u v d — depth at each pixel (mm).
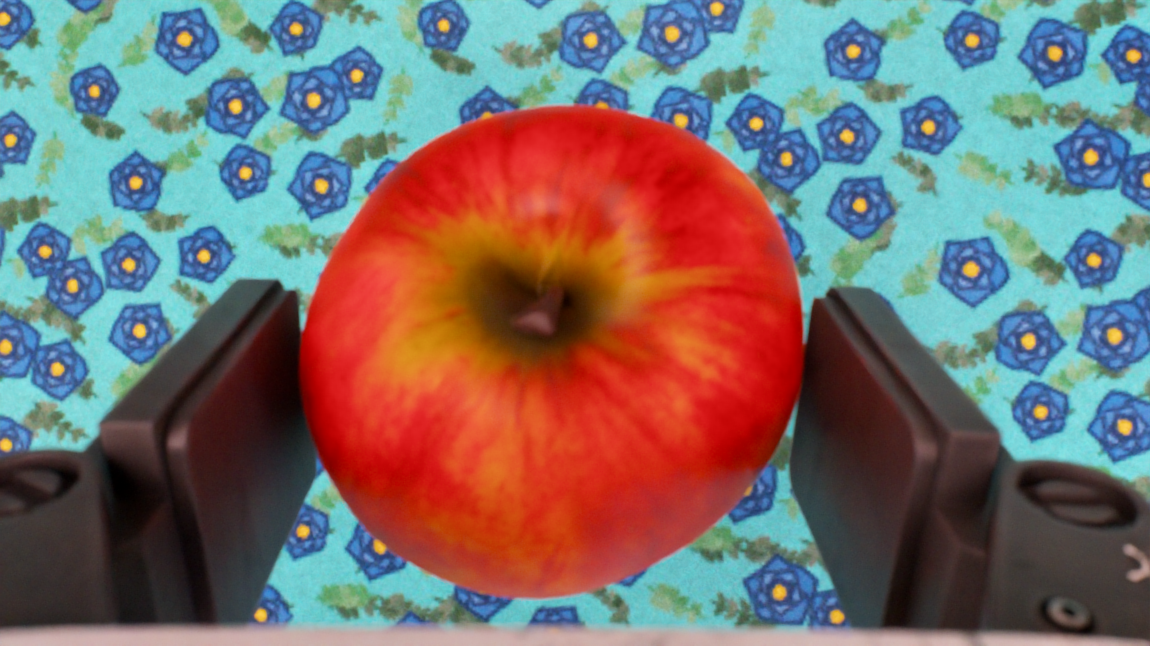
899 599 88
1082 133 310
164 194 327
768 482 314
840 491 103
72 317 328
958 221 312
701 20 318
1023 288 310
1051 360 309
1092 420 308
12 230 330
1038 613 61
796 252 315
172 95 327
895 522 86
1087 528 70
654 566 315
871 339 99
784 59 316
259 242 325
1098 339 309
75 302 328
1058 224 310
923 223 312
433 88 322
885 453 89
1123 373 308
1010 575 65
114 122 328
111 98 329
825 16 316
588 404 91
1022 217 311
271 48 326
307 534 322
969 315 311
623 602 315
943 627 81
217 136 326
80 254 328
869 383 94
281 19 326
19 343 329
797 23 316
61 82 330
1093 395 308
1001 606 62
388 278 96
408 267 96
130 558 76
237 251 325
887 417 89
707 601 314
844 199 314
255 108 326
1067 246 310
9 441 328
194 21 328
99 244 328
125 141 328
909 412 85
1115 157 310
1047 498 76
